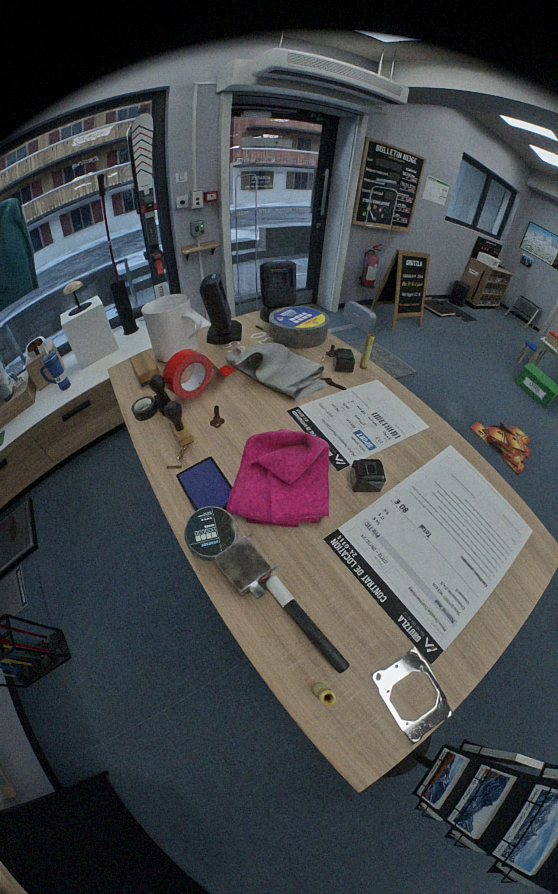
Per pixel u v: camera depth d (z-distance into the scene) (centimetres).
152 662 111.7
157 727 98.3
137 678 107.2
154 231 98.5
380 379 54.2
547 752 96.8
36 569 121.4
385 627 33.2
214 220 128.1
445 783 47.6
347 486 41.6
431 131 85.7
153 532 140.0
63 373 118.2
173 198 97.1
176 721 101.1
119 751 88.9
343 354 51.5
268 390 49.8
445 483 43.5
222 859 68.8
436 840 77.4
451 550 38.3
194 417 45.6
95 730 91.1
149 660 111.9
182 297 46.9
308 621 31.4
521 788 29.7
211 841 73.7
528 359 283.9
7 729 63.9
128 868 38.6
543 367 283.2
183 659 114.5
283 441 40.7
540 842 15.5
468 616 34.2
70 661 104.0
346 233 183.4
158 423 44.6
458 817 34.7
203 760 94.4
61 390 125.4
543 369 279.9
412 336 255.2
